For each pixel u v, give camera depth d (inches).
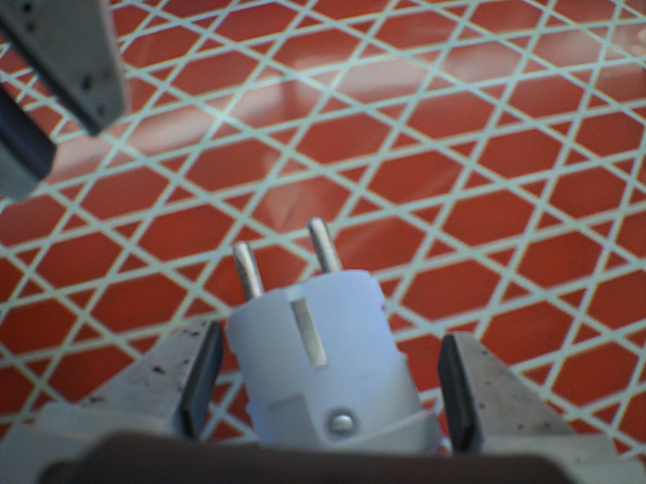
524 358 4.97
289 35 6.23
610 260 5.21
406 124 5.79
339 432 3.56
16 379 5.13
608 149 5.60
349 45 6.15
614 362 4.89
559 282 5.18
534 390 4.87
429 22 6.21
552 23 6.16
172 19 6.42
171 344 3.83
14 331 5.29
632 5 6.25
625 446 4.62
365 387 3.65
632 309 5.04
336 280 3.95
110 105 2.20
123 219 5.62
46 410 2.95
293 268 5.36
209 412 4.97
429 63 6.02
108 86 2.14
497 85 5.90
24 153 2.17
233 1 6.45
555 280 5.19
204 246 5.48
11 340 5.26
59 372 5.14
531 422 3.12
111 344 5.21
